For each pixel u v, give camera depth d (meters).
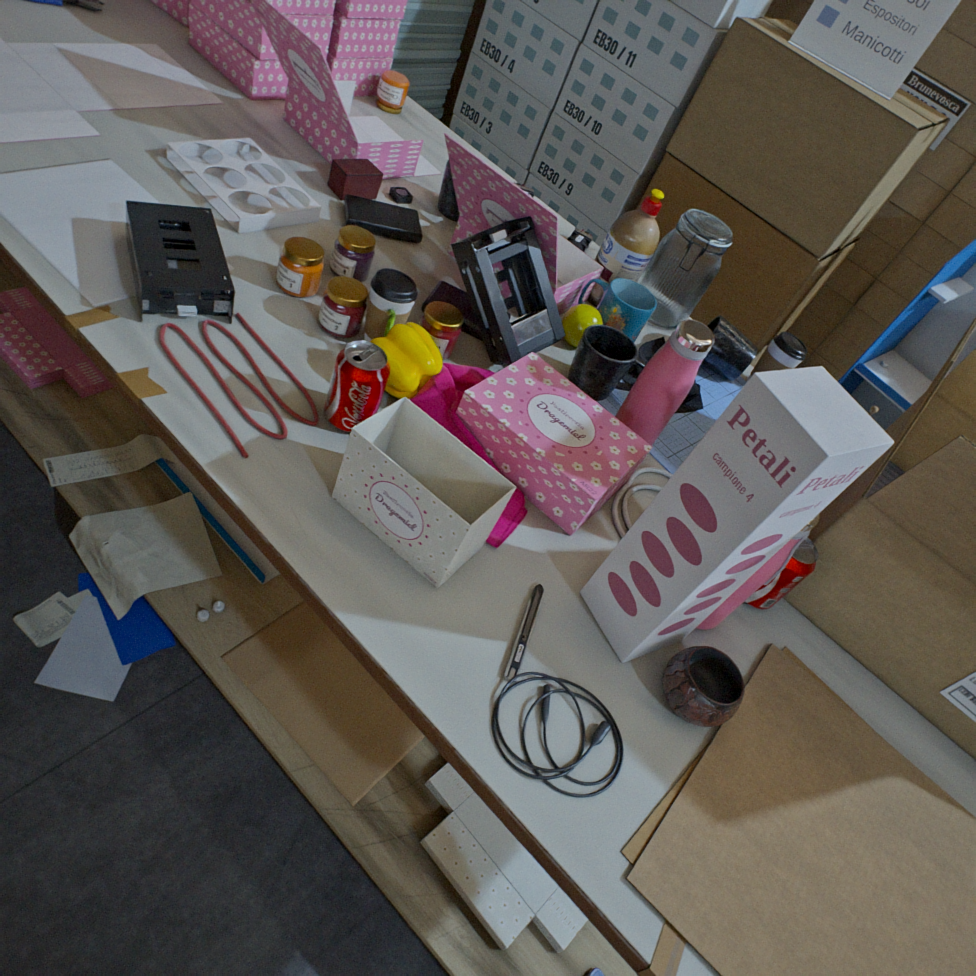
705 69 2.211
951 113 2.192
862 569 0.925
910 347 2.367
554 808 0.707
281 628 1.483
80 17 1.396
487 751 0.721
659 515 0.761
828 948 0.706
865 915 0.741
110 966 1.194
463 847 1.307
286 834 1.407
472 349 1.142
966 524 0.783
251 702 1.368
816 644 0.980
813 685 0.922
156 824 1.344
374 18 1.489
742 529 0.675
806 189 2.094
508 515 0.934
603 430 0.991
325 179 1.321
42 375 1.646
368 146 1.308
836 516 0.932
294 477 0.859
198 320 0.973
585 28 2.338
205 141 1.213
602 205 2.541
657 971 0.643
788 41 2.018
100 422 1.656
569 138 2.523
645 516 0.779
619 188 2.476
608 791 0.738
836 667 0.965
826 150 2.023
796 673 0.925
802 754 0.844
